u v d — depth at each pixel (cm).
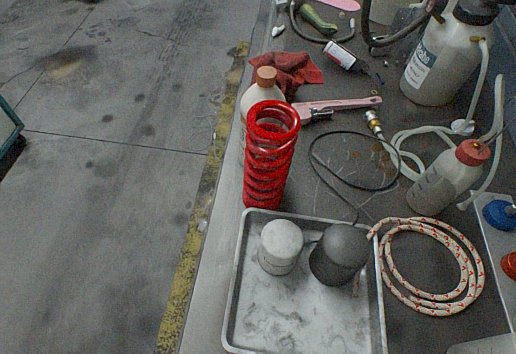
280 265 51.9
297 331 51.1
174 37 255.9
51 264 151.4
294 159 70.9
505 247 58.1
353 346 49.8
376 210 63.4
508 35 82.2
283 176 54.8
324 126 76.4
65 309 139.8
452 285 55.0
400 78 85.9
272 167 49.3
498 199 61.6
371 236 56.0
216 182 176.4
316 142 73.6
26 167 184.2
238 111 79.7
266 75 50.8
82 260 152.2
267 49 94.1
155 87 222.0
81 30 263.5
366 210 63.4
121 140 194.8
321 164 70.0
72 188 175.5
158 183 176.6
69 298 142.4
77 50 247.9
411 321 51.8
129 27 265.0
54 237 159.2
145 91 219.8
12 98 217.7
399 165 67.8
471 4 64.1
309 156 70.6
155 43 251.6
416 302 52.9
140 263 151.0
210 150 189.2
